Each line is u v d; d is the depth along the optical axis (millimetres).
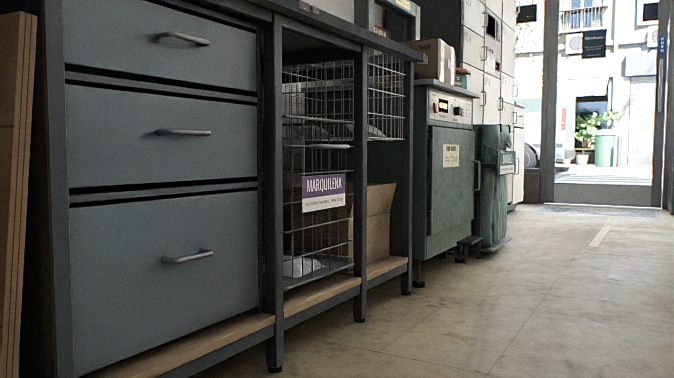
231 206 1168
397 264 1872
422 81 1995
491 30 3672
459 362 1344
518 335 1542
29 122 727
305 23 1337
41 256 795
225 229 1154
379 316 1719
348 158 2179
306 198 1375
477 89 3439
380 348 1440
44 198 783
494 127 2601
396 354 1397
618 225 3833
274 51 1226
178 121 1029
